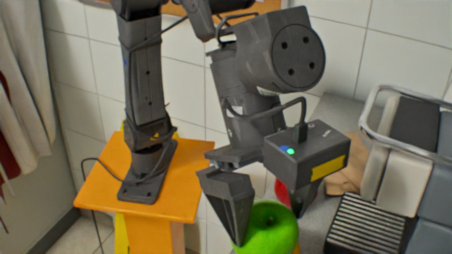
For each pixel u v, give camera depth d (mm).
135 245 974
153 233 940
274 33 364
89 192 846
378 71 998
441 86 946
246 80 404
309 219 747
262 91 401
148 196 842
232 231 478
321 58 386
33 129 1391
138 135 783
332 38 1006
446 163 491
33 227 1643
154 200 822
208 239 1615
